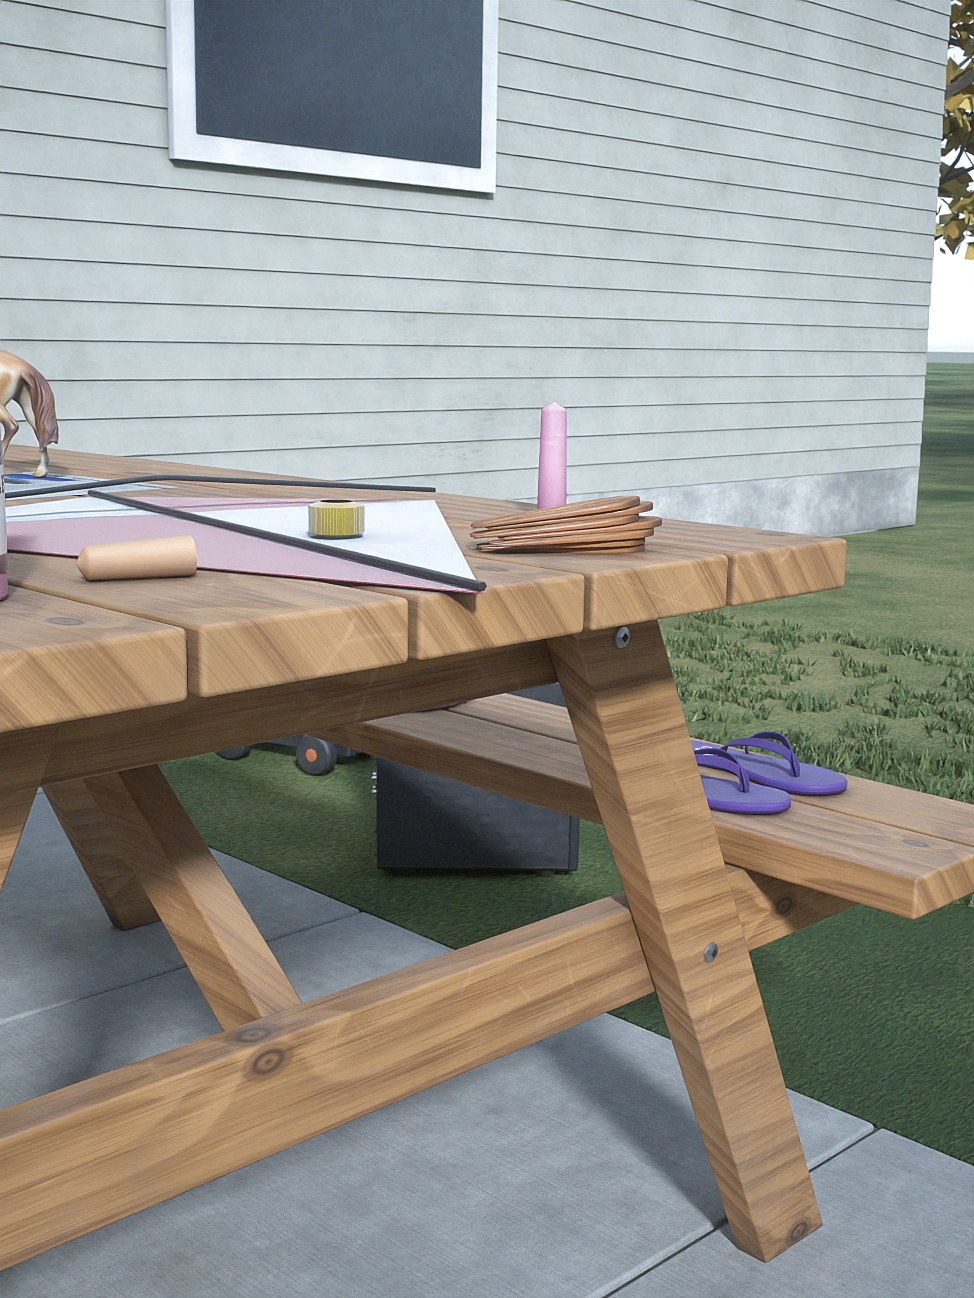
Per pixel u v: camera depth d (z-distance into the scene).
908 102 7.410
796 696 3.948
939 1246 1.553
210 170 4.808
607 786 1.265
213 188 4.821
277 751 3.399
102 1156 0.999
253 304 4.987
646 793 1.275
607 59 5.950
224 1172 1.072
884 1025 2.063
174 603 0.837
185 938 1.199
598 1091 1.866
